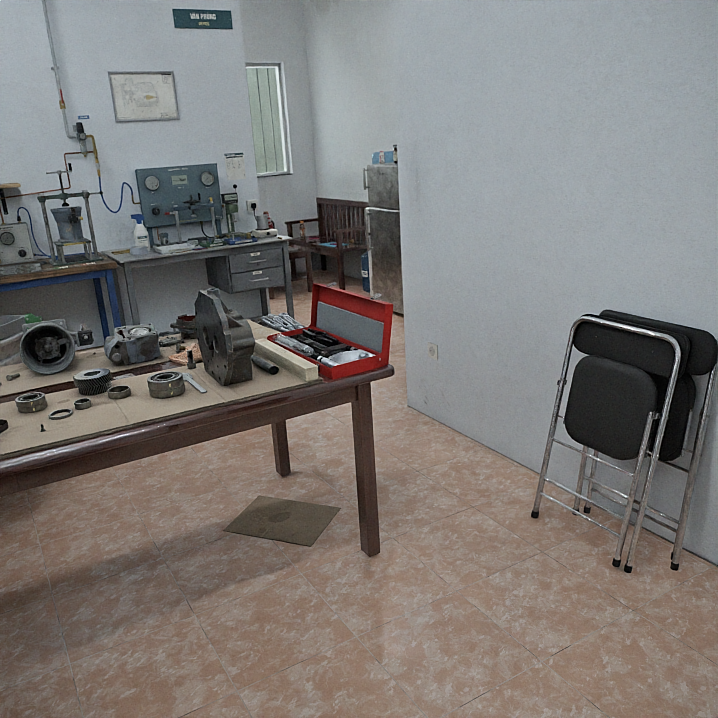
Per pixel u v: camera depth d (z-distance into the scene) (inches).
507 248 116.85
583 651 80.11
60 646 86.40
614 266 98.28
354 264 302.36
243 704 75.62
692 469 89.89
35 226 177.93
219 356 84.97
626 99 90.99
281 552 103.29
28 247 175.36
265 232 192.50
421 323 144.44
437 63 122.69
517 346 119.79
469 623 85.85
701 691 73.48
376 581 95.13
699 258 86.64
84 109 177.17
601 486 103.18
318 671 79.64
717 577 91.46
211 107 193.23
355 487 121.16
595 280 101.80
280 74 299.30
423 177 133.28
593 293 102.64
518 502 112.93
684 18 81.92
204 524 112.34
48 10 167.98
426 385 147.72
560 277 107.72
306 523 110.42
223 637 86.16
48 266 166.27
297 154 309.42
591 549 99.21
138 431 75.79
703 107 82.16
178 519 114.37
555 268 108.24
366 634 85.09
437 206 131.33
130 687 79.05
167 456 138.23
